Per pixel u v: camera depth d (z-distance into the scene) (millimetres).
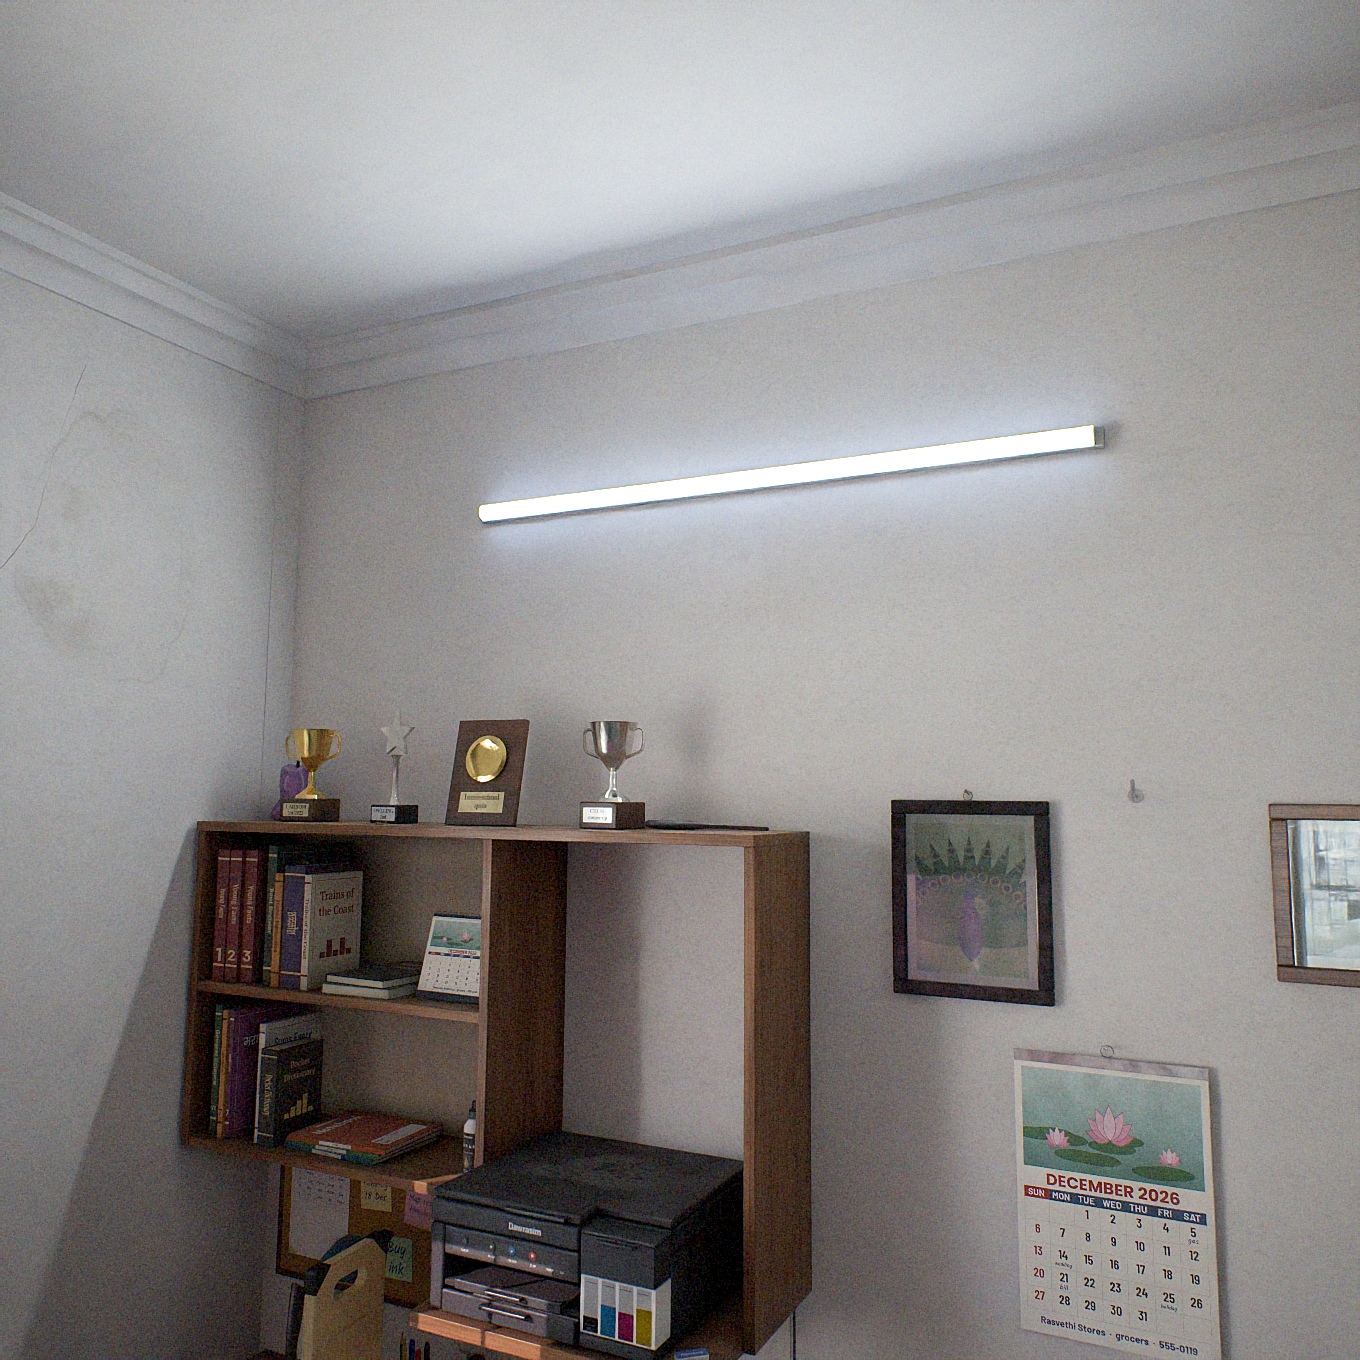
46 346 1951
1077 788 1687
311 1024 2178
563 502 2110
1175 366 1687
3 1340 1817
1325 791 1544
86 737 1987
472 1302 1623
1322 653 1563
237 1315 2230
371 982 1965
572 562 2132
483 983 1840
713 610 1989
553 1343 1566
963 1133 1710
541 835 1814
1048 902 1674
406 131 1628
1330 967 1516
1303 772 1558
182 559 2184
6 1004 1841
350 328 2316
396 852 2239
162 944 2109
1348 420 1578
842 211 1837
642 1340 1510
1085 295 1756
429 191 1788
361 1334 1881
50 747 1927
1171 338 1693
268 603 2374
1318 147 1584
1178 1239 1559
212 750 2229
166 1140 2100
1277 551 1600
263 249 1985
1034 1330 1629
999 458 1772
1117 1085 1612
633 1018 1978
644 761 2020
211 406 2262
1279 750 1574
